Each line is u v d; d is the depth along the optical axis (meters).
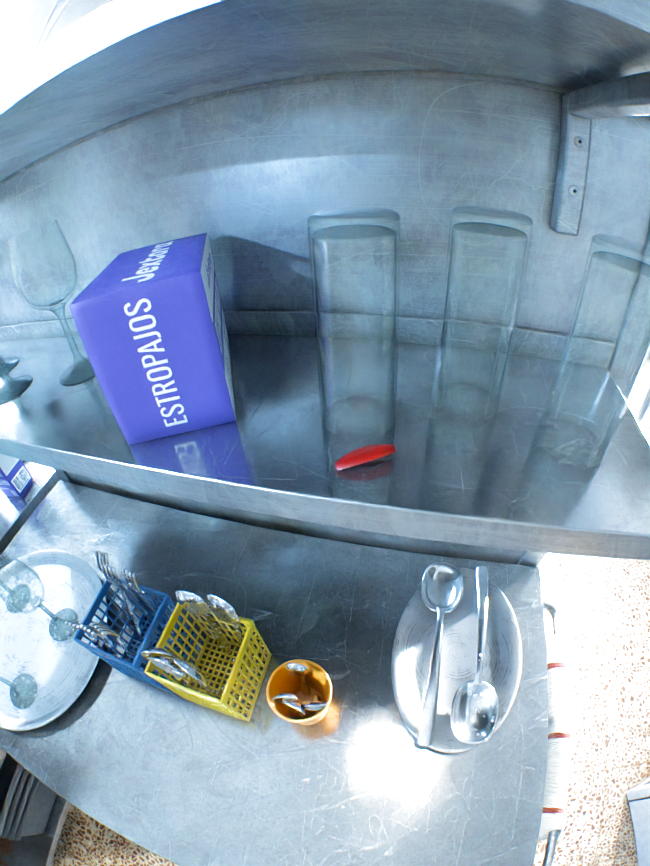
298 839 0.336
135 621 0.530
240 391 0.359
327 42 0.166
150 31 0.102
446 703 0.464
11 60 0.104
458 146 0.279
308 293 0.413
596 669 1.149
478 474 0.263
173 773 0.397
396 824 0.347
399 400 0.334
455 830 0.330
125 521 0.748
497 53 0.162
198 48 0.145
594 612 1.329
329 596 0.615
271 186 0.340
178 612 0.468
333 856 0.316
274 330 0.445
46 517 0.757
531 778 0.366
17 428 0.342
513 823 0.322
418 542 0.663
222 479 0.273
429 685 0.463
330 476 0.270
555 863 0.624
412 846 0.320
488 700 0.447
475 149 0.277
